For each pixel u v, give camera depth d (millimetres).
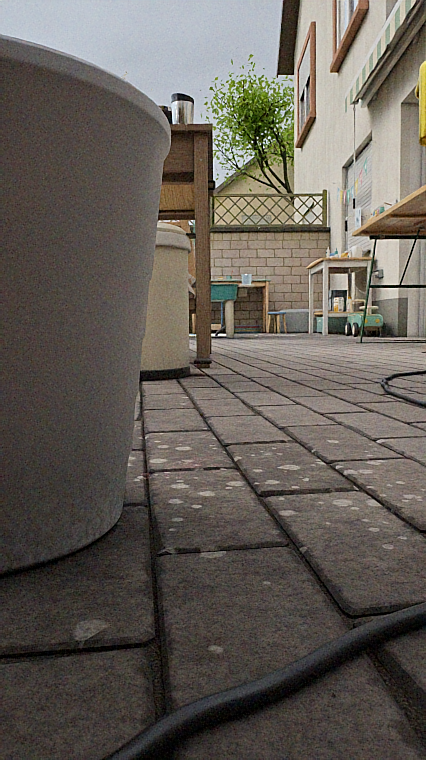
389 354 2414
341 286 7159
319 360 2074
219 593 295
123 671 228
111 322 331
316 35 8579
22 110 265
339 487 483
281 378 1428
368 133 5789
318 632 256
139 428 768
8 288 279
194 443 667
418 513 414
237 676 224
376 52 4613
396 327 4989
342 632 256
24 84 263
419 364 1856
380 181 5402
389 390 1087
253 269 7857
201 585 305
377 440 678
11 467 299
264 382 1340
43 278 289
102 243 311
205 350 1756
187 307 1493
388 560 334
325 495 463
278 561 335
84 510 342
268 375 1510
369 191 6050
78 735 192
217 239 7814
